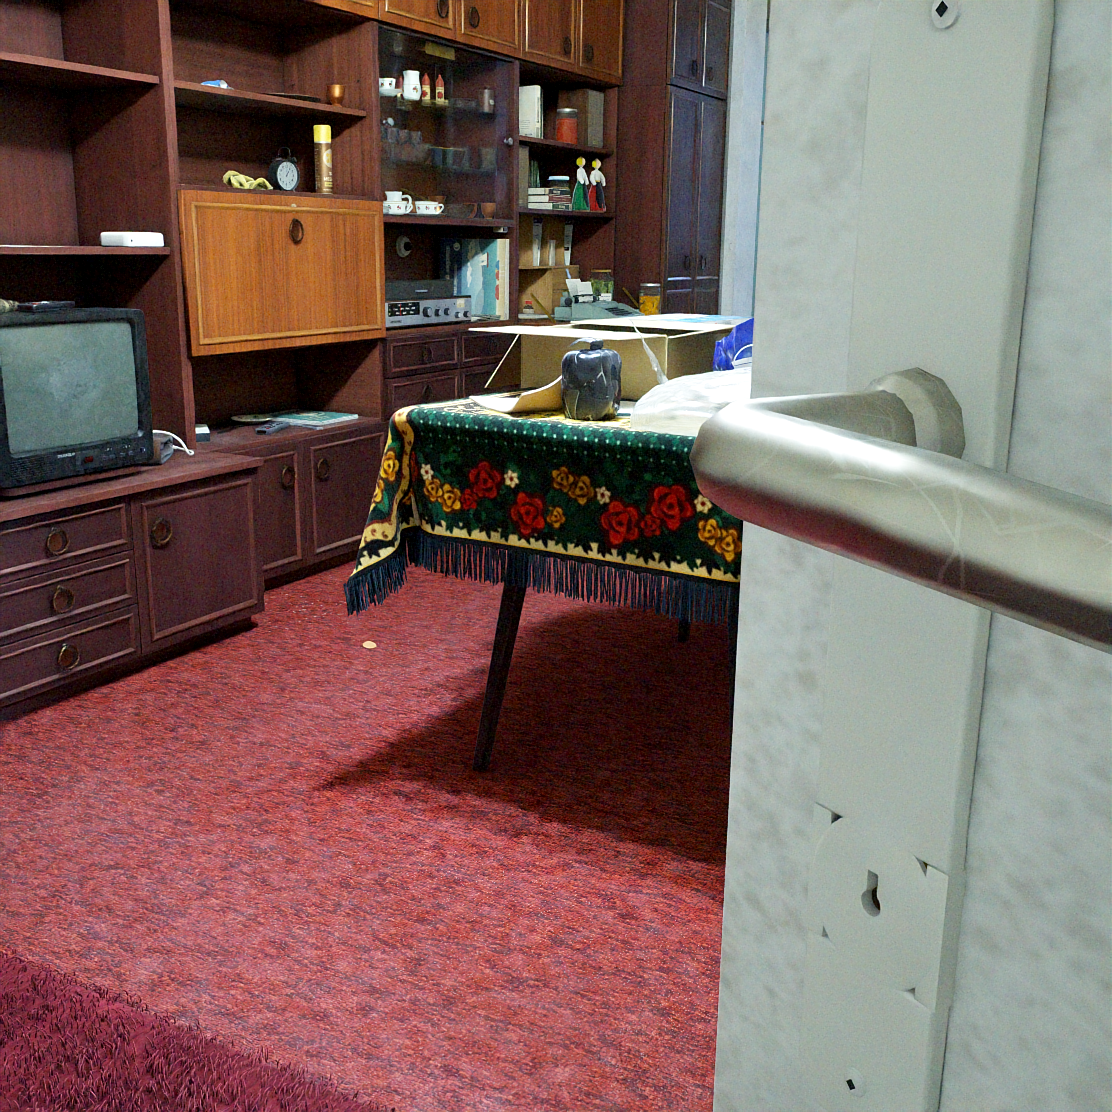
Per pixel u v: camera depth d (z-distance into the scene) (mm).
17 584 2690
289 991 1781
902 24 206
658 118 5358
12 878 2085
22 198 3265
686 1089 1585
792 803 263
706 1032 1701
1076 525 132
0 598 2654
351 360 4190
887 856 233
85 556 2845
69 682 2921
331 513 3985
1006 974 218
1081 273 188
